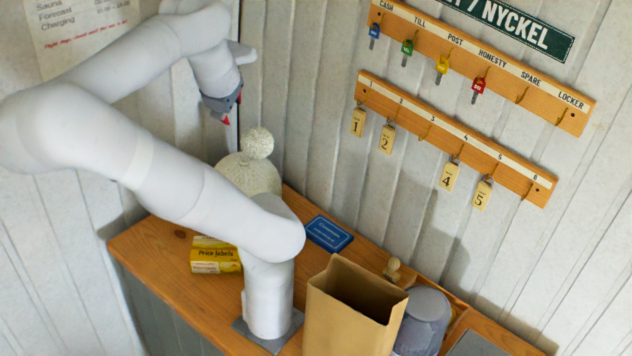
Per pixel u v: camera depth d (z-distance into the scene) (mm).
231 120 1331
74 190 993
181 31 647
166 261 1092
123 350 1385
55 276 1042
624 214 949
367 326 865
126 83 583
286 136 1294
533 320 1203
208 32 694
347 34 1031
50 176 915
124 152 526
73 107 460
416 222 1218
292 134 1268
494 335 1218
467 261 1204
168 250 1113
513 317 1229
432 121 1014
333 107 1155
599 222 984
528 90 885
